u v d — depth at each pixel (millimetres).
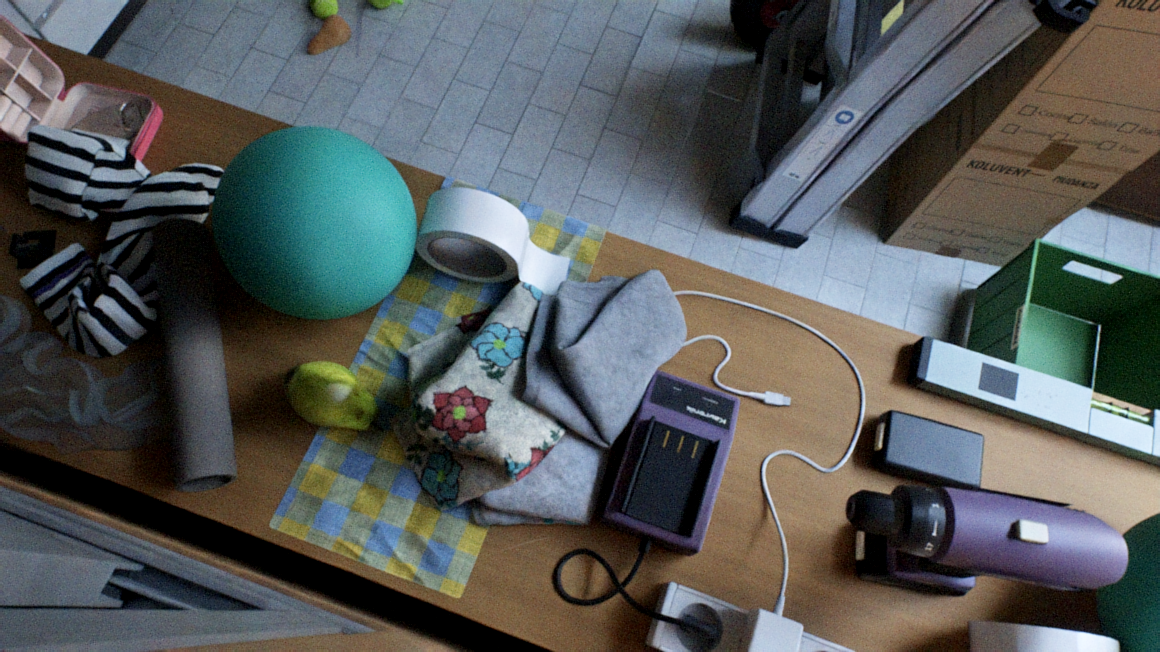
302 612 487
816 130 1354
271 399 717
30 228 773
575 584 666
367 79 1786
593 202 1687
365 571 664
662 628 617
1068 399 724
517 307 717
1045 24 1024
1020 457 724
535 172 1710
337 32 1766
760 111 1547
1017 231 1533
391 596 1091
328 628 463
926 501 506
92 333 687
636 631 654
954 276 1652
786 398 732
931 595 674
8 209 779
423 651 442
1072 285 1521
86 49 1632
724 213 1689
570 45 1846
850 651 616
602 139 1749
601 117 1772
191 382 668
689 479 652
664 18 1887
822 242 1671
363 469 695
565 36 1855
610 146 1743
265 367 728
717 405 696
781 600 606
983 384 725
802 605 667
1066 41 1089
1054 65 1132
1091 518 511
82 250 758
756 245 1662
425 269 772
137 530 545
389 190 647
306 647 303
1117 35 1065
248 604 490
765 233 1627
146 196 750
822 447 720
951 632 664
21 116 774
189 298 699
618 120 1770
